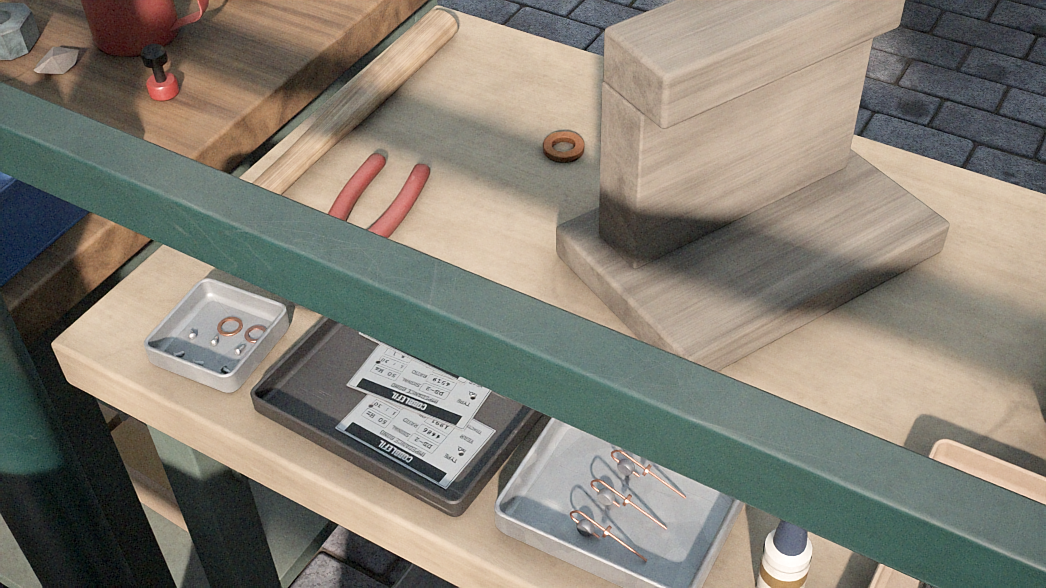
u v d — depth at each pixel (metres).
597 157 1.002
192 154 1.054
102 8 1.122
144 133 1.076
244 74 1.133
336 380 0.838
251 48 1.162
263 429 0.815
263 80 1.126
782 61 0.778
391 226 0.936
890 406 0.812
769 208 0.907
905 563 0.478
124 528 1.205
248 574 1.092
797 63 0.788
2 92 0.664
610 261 0.873
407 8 1.261
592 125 1.031
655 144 0.793
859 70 0.868
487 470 0.766
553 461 0.784
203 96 1.111
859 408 0.811
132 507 1.205
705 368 0.511
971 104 2.451
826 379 0.830
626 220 0.844
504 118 1.042
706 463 0.505
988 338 0.851
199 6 1.139
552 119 1.039
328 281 0.569
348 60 1.202
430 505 0.764
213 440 0.831
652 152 0.796
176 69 1.142
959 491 0.464
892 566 0.484
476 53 1.110
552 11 2.732
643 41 0.754
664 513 0.754
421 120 1.043
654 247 0.861
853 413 0.809
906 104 2.456
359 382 0.833
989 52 2.571
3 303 0.850
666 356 0.516
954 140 2.371
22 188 0.931
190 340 0.868
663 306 0.840
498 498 0.744
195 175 0.609
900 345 0.849
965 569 0.462
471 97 1.064
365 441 0.799
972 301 0.876
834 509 0.480
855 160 0.942
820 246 0.877
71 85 1.130
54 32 1.193
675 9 0.777
